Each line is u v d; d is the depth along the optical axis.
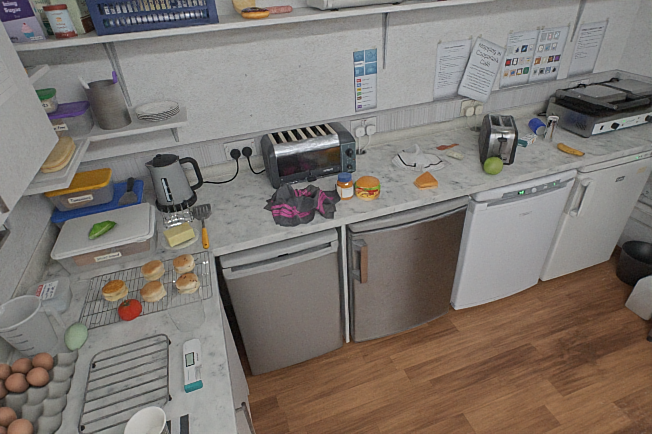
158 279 1.326
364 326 2.012
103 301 1.253
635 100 1.944
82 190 1.500
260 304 1.684
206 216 1.635
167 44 1.565
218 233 1.532
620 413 1.740
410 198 1.671
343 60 1.835
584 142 2.036
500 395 1.839
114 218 1.454
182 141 1.790
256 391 1.925
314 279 1.710
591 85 2.230
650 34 2.210
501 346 2.063
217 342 1.093
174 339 1.110
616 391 1.825
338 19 1.729
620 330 2.106
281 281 1.648
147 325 1.159
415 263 1.851
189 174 1.877
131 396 0.949
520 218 1.934
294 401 1.870
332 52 1.798
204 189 1.837
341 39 1.780
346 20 1.742
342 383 1.935
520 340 2.088
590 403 1.784
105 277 1.350
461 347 2.071
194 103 1.719
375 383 1.926
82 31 1.320
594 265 2.535
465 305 2.219
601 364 1.944
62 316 1.208
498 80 2.185
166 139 1.762
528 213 1.930
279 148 1.701
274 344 1.854
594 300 2.290
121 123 1.513
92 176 1.579
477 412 1.778
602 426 1.698
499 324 2.183
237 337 2.207
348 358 2.053
